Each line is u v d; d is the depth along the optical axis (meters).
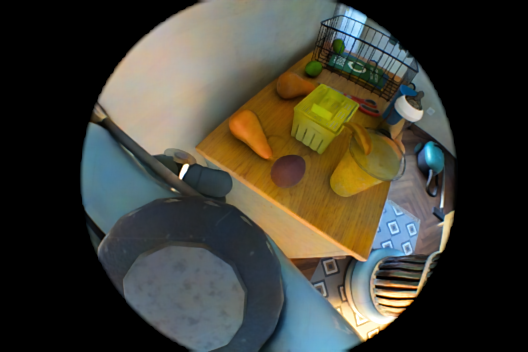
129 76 0.181
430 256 0.586
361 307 0.805
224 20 0.249
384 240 1.186
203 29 0.230
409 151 1.650
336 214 0.312
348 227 0.302
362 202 0.328
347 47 1.453
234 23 0.270
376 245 1.164
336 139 0.398
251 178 0.330
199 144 0.355
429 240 1.213
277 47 0.435
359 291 0.830
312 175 0.346
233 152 0.354
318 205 0.317
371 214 0.318
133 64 0.176
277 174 0.284
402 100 0.325
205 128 0.381
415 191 1.423
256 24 0.316
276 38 0.405
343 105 0.343
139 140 0.250
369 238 0.295
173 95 0.260
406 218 1.284
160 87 0.232
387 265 0.791
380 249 0.941
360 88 0.517
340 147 0.388
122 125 0.211
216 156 0.345
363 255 0.280
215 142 0.361
